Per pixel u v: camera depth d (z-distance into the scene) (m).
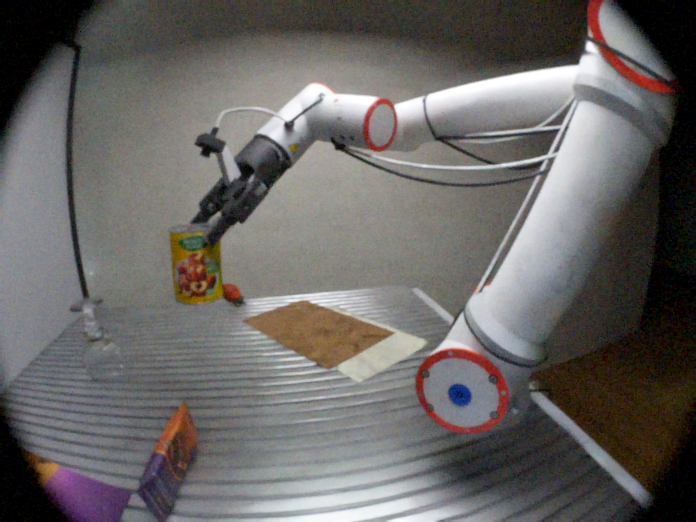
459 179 1.476
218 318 0.946
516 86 0.365
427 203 1.475
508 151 1.489
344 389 0.621
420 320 0.919
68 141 0.794
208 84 1.132
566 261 0.266
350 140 0.446
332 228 1.417
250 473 0.408
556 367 1.967
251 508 0.345
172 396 0.570
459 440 0.466
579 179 0.240
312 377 0.662
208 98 1.151
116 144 1.101
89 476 0.325
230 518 0.333
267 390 0.615
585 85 0.212
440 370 0.362
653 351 1.878
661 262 4.448
